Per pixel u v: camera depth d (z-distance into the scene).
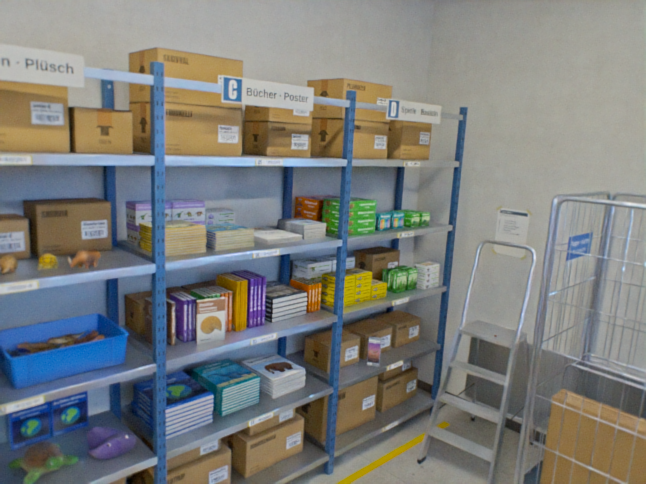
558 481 2.572
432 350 3.441
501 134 3.362
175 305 2.307
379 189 3.568
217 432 2.334
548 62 3.108
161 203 1.960
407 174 3.749
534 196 3.245
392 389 3.412
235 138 2.271
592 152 2.979
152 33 2.330
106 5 2.179
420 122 3.152
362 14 3.181
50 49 2.066
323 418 2.977
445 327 3.503
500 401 3.539
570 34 3.005
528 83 3.206
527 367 3.135
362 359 3.189
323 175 3.190
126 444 2.149
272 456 2.765
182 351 2.192
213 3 2.505
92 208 2.092
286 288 2.758
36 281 1.706
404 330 3.428
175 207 2.371
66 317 2.287
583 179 3.028
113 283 2.348
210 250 2.267
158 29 2.345
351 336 3.125
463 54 3.503
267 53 2.762
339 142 2.722
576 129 3.030
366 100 2.787
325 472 2.934
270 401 2.632
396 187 3.648
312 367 3.049
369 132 2.847
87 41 2.153
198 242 2.197
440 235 3.767
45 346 2.012
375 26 3.274
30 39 2.014
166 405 2.266
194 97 2.110
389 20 3.351
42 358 1.834
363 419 3.214
